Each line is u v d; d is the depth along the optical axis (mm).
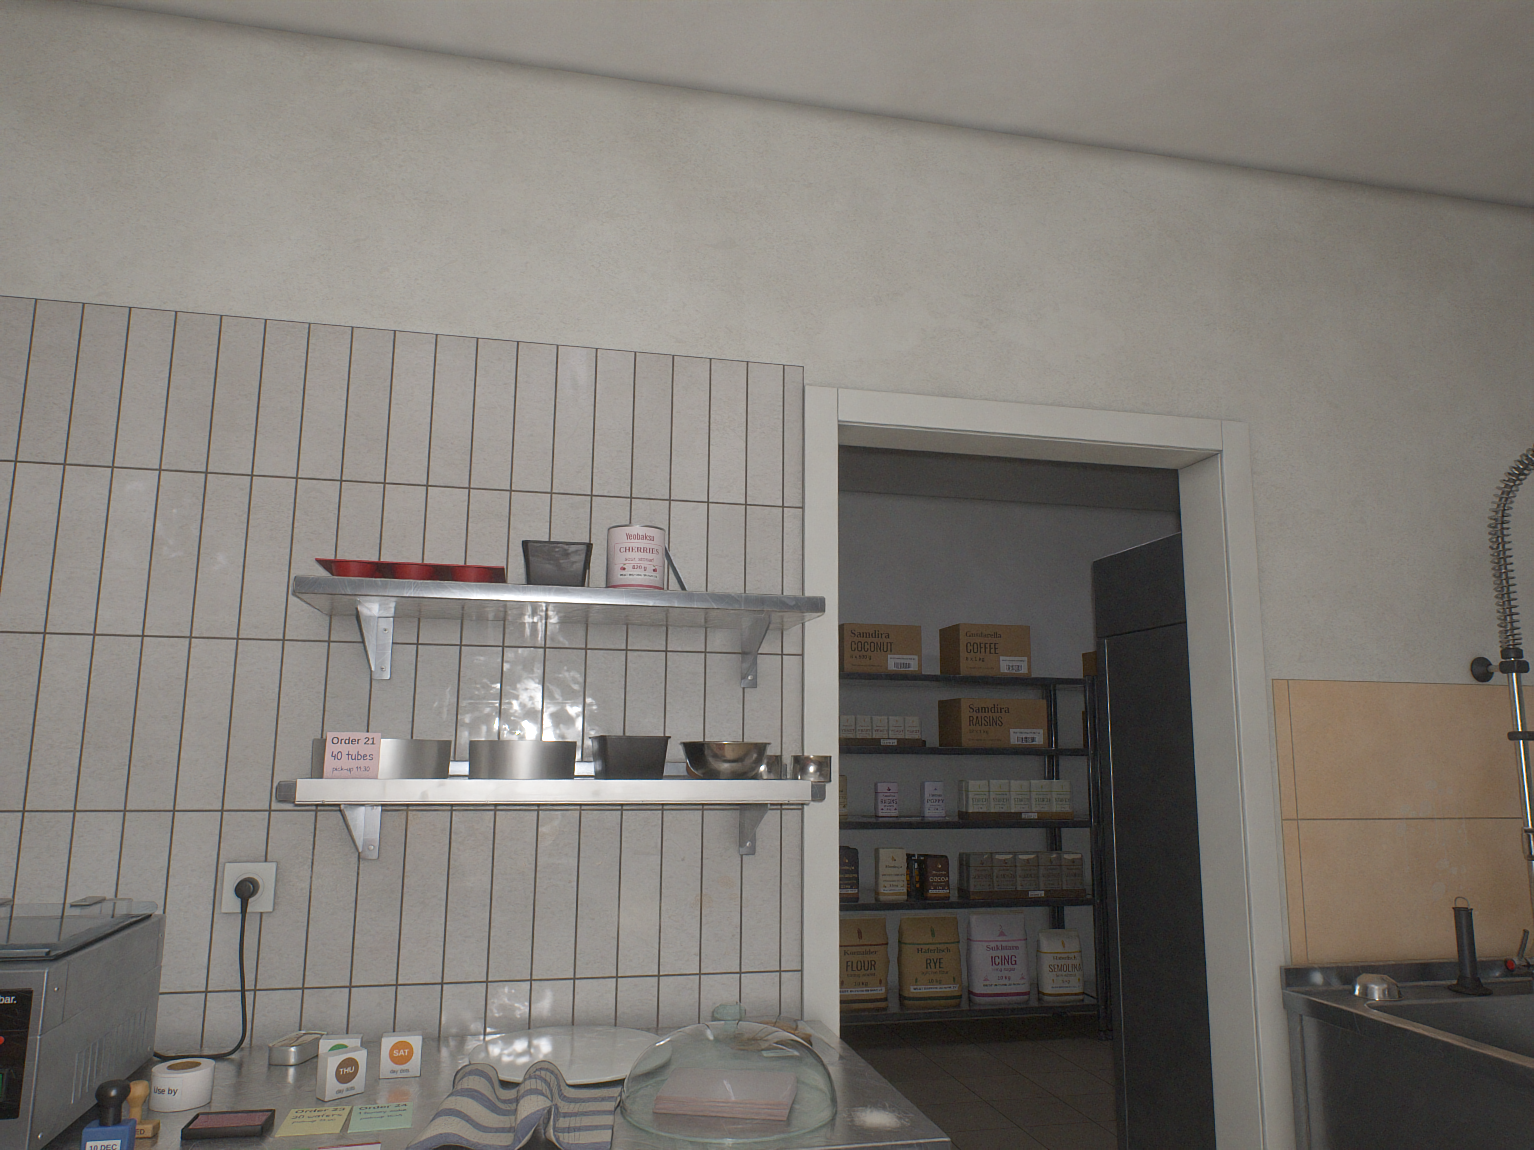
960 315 2343
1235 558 2382
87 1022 1418
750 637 2033
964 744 5222
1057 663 5919
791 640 2143
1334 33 2094
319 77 2115
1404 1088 1936
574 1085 1615
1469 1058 1795
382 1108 1498
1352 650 2427
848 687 5636
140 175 2011
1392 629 2459
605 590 1786
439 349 2080
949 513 5919
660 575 1864
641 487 2125
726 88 2285
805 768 1842
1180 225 2507
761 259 2261
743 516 2161
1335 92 2280
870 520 5811
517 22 2083
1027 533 6004
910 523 5859
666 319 2194
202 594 1919
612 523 2101
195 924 1834
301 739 1916
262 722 1907
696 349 2198
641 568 1839
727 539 2147
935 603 5817
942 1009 4983
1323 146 2482
